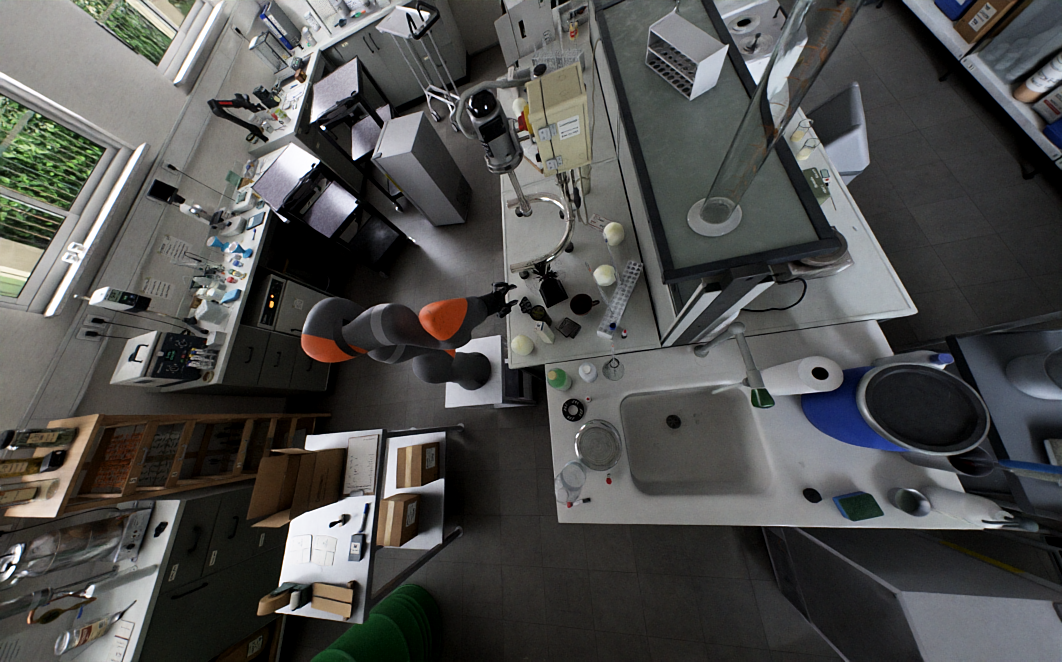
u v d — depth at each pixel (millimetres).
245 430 2008
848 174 1356
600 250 1310
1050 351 1002
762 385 704
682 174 642
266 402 2674
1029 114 1598
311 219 2533
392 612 1703
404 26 2611
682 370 1055
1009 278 1526
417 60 3122
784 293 1031
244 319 2248
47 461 1369
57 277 1741
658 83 744
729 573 1505
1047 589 733
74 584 1487
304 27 3220
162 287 2135
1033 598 707
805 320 987
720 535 1562
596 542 1724
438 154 2392
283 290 2409
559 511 1036
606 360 1150
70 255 1735
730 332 766
